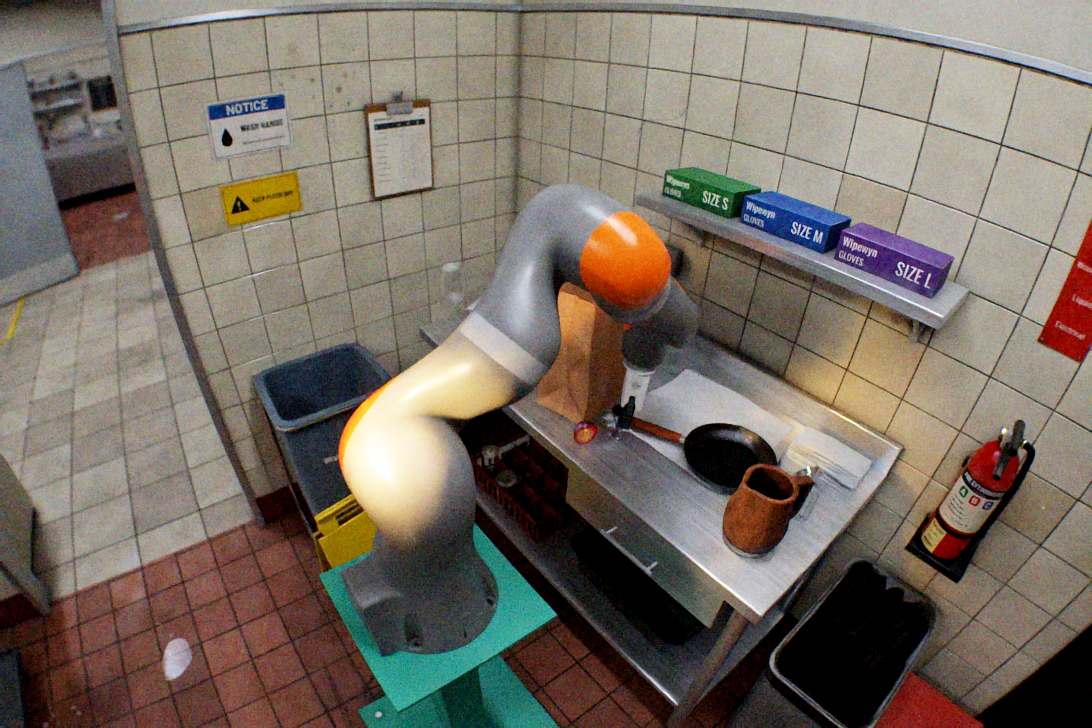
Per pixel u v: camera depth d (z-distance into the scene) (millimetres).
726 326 1509
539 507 1899
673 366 1592
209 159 1351
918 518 1180
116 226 5206
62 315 3458
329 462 1661
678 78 1342
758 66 1153
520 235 735
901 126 950
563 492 1932
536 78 1775
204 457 2343
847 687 1396
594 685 1572
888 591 1241
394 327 2042
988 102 794
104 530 1905
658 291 738
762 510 933
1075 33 618
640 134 1516
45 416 2472
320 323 1830
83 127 6001
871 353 1177
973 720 1024
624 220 685
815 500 1142
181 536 1943
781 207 1078
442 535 691
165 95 1192
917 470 1156
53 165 5531
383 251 1858
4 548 1397
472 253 2105
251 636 1622
